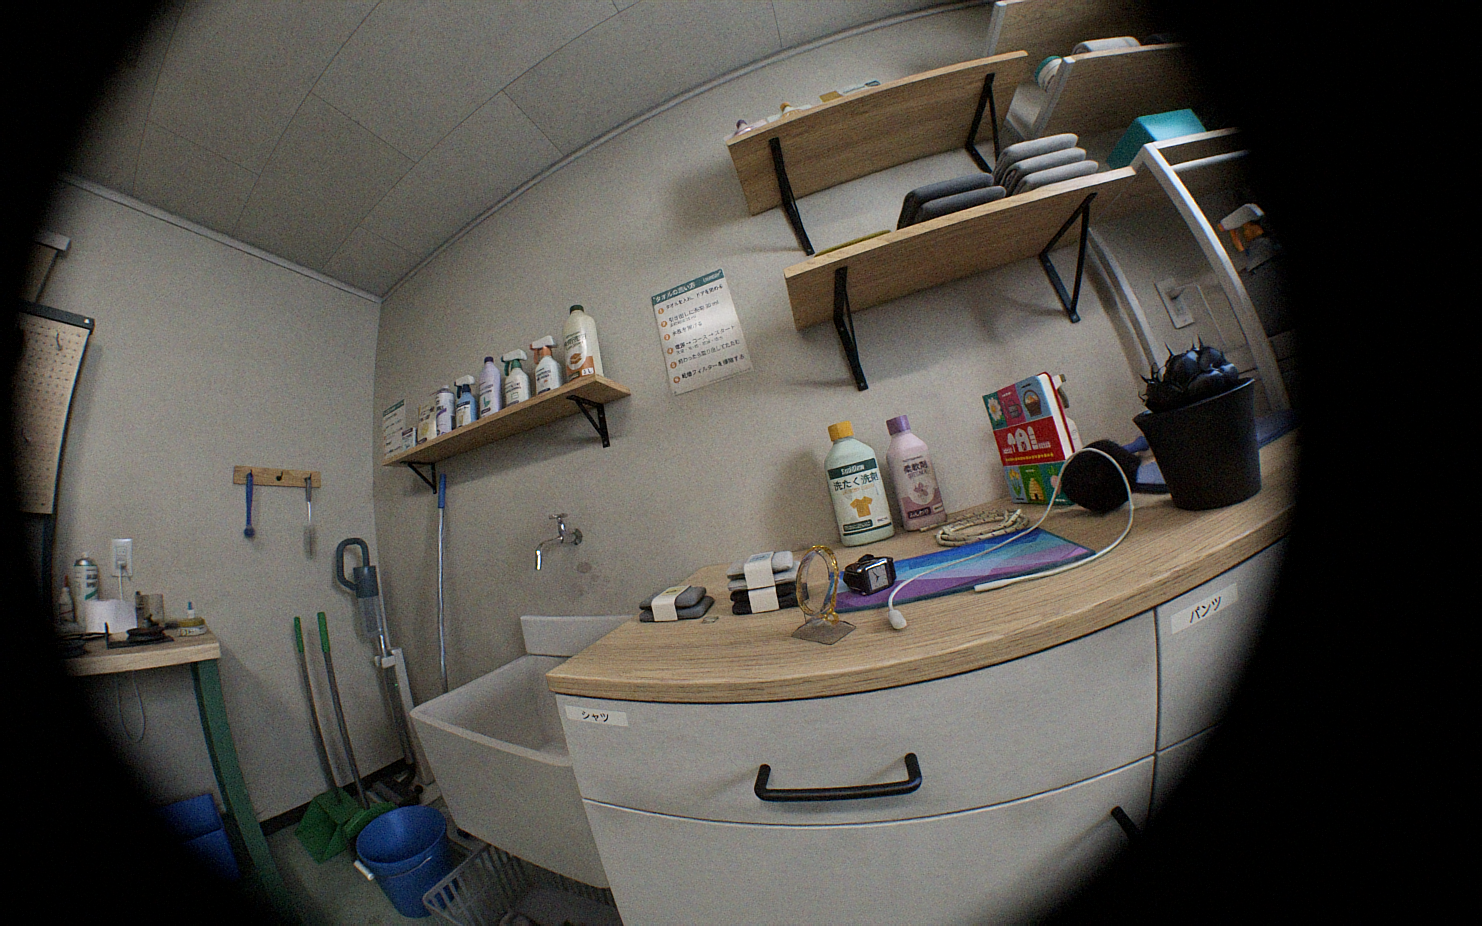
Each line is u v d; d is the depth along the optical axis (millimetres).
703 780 255
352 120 876
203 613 715
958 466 641
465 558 1158
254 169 852
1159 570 143
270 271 1209
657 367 969
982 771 167
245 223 1022
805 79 927
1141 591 143
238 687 718
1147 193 404
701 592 493
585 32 849
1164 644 125
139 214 668
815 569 552
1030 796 144
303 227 1180
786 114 779
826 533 733
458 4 671
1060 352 570
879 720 213
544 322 1170
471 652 1090
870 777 203
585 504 991
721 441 866
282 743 753
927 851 163
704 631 395
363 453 1502
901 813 183
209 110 590
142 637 352
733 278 921
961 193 519
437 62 812
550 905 515
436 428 1227
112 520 533
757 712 252
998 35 500
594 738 304
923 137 682
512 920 451
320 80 708
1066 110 479
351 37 638
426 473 1319
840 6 809
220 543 846
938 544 462
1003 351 629
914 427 693
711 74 1054
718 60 1003
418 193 1260
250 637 828
